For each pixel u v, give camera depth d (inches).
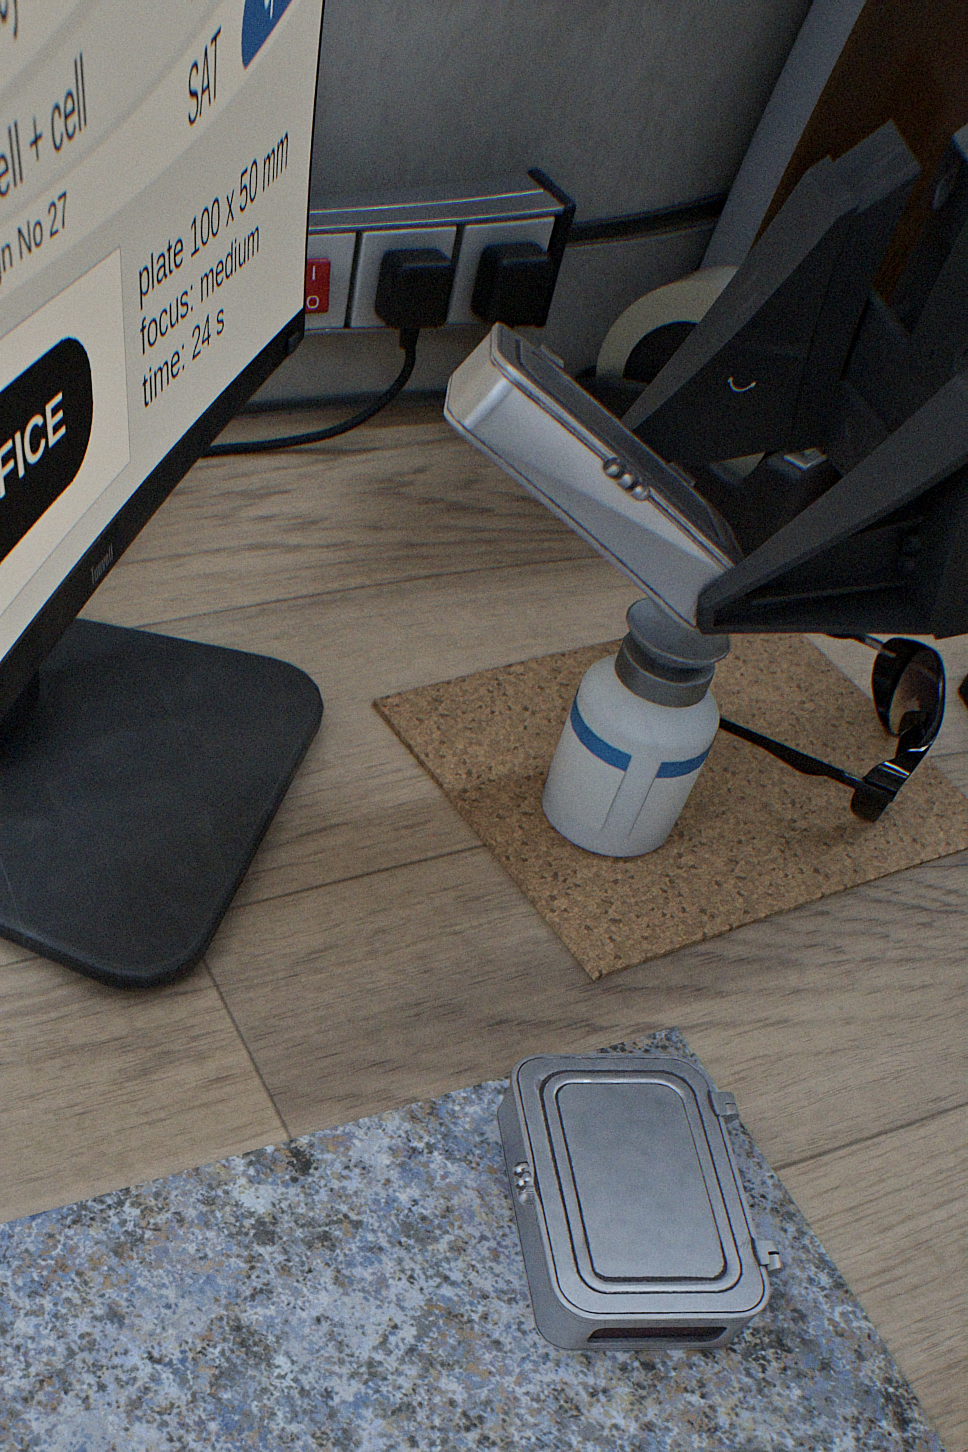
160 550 24.96
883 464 12.49
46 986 19.52
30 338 13.65
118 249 14.62
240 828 20.52
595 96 23.90
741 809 21.98
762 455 24.01
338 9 21.39
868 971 20.44
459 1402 16.45
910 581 13.81
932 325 13.34
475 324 25.29
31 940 19.38
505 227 23.44
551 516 26.43
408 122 22.87
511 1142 17.87
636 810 20.16
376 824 21.46
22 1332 16.67
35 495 15.30
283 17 17.04
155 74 14.07
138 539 25.12
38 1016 19.24
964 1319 17.41
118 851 20.17
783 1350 17.00
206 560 24.85
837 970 20.40
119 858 20.10
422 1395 16.48
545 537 25.97
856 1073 19.39
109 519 17.55
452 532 25.81
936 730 20.45
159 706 21.84
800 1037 19.67
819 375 14.81
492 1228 17.72
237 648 23.53
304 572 24.80
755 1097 19.07
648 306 23.59
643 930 20.45
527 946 20.30
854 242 13.68
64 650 22.46
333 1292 17.14
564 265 26.19
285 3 17.00
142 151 14.27
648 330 23.92
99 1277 17.10
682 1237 16.52
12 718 20.90
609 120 24.28
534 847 21.23
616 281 26.90
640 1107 17.49
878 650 23.02
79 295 14.23
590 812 20.49
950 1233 18.08
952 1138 18.90
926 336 13.44
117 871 19.96
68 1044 19.01
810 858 21.50
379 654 23.64
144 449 17.77
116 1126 18.35
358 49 21.82
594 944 20.25
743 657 24.22
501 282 23.56
